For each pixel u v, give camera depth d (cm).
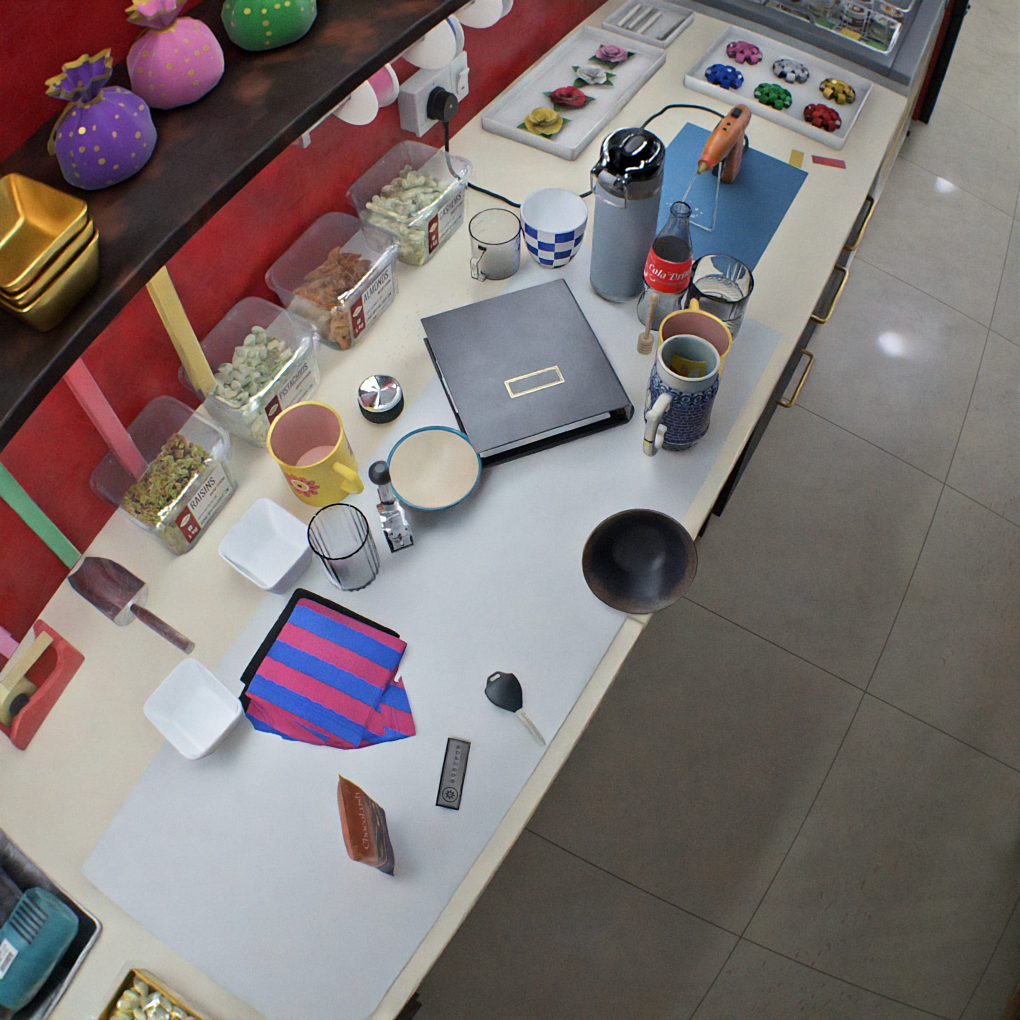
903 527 202.3
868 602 193.7
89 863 85.6
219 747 92.8
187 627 99.7
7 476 76.7
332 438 107.3
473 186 131.1
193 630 99.5
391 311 120.5
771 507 205.2
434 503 104.2
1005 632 189.0
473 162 134.7
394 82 93.9
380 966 81.9
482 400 107.9
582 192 131.3
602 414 109.3
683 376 105.5
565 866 168.5
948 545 199.9
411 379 115.2
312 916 84.3
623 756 179.1
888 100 146.6
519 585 101.8
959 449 212.5
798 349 179.0
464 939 161.4
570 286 121.9
